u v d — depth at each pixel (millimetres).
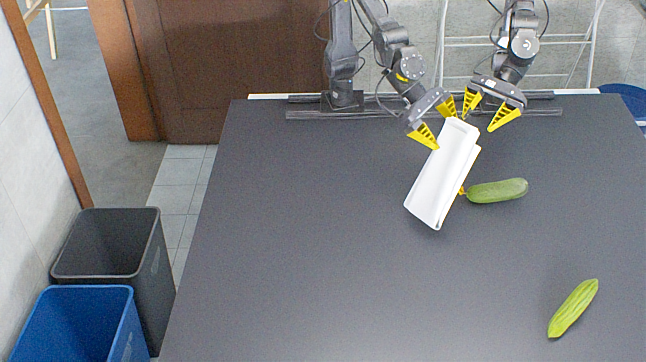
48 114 1839
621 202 1466
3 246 1615
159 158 2974
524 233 1400
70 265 1938
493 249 1366
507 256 1349
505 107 1379
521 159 1606
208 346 1200
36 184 1787
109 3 2626
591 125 1709
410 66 1290
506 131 1704
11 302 1649
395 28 1351
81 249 2016
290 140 1712
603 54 2834
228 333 1222
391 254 1367
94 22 2684
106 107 3345
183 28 2654
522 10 1412
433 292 1280
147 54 2728
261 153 1671
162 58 2738
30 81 1762
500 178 1551
